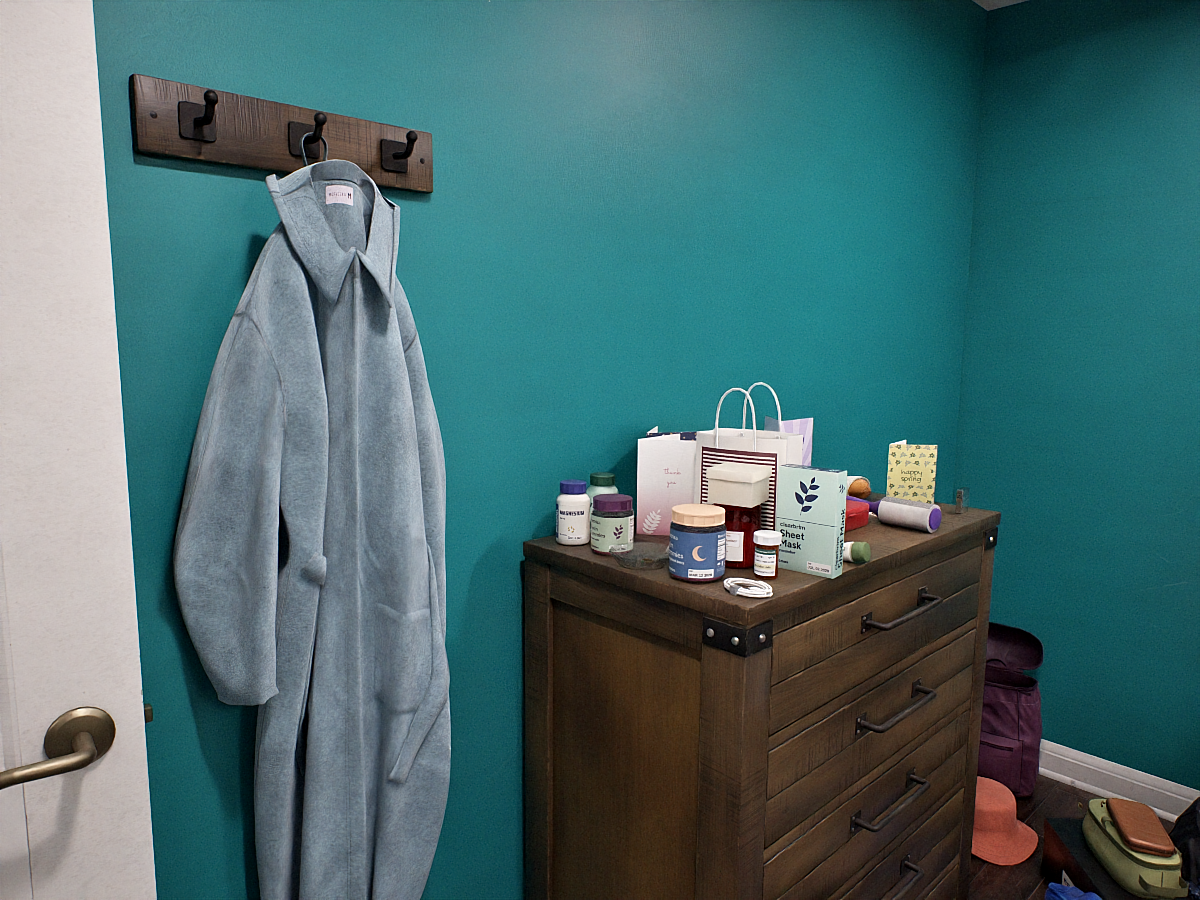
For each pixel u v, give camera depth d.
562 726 1.479
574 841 1.484
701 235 1.789
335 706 1.151
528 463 1.517
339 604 1.131
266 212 1.141
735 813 1.197
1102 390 2.516
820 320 2.157
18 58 0.774
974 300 2.760
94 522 0.856
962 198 2.671
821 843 1.376
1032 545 2.700
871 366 2.373
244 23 1.095
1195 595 2.396
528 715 1.529
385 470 1.142
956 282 2.707
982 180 2.707
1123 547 2.515
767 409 2.032
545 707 1.491
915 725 1.593
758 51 1.858
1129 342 2.455
